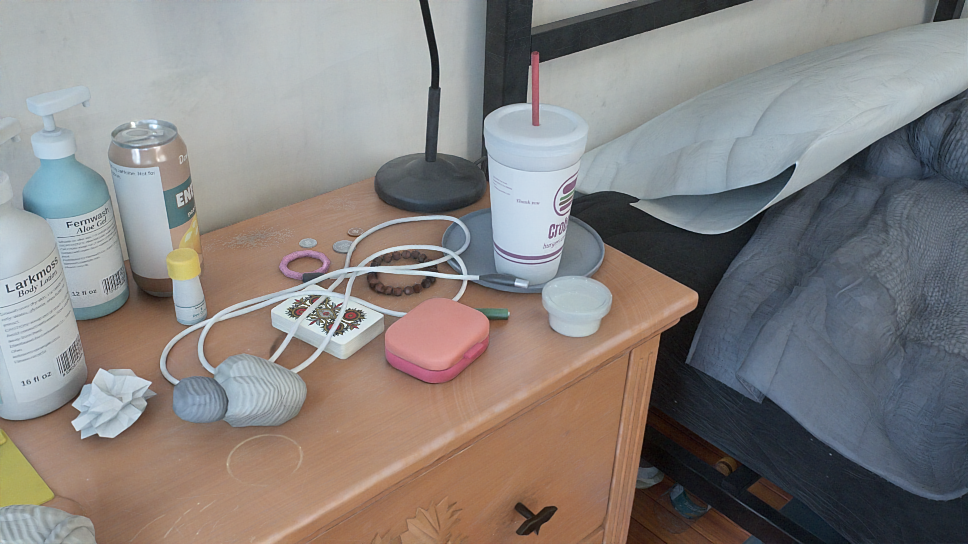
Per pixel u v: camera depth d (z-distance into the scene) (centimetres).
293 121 109.0
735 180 120.1
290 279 91.3
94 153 94.3
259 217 101.5
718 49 163.4
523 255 89.0
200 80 98.8
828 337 100.1
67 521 57.6
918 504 97.2
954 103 132.5
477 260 94.8
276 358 79.6
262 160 108.3
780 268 113.2
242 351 81.3
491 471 84.4
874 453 94.7
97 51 90.3
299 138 110.6
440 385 78.3
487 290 90.9
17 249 66.6
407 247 94.7
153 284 86.4
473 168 109.4
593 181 142.1
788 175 137.5
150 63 94.3
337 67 110.0
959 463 91.0
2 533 56.4
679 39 154.3
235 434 72.5
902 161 134.9
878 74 124.5
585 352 83.0
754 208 125.4
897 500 98.8
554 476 92.9
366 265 94.0
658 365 119.7
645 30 135.6
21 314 68.3
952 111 131.1
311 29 105.4
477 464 82.3
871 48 135.7
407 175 106.1
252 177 108.4
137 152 79.8
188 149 101.3
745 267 114.1
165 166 80.9
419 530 79.4
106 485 67.5
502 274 89.9
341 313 82.3
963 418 94.2
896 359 101.9
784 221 126.4
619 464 101.3
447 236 98.3
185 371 78.8
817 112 116.6
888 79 123.7
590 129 148.2
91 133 93.2
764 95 128.3
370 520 75.0
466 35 121.7
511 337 84.5
